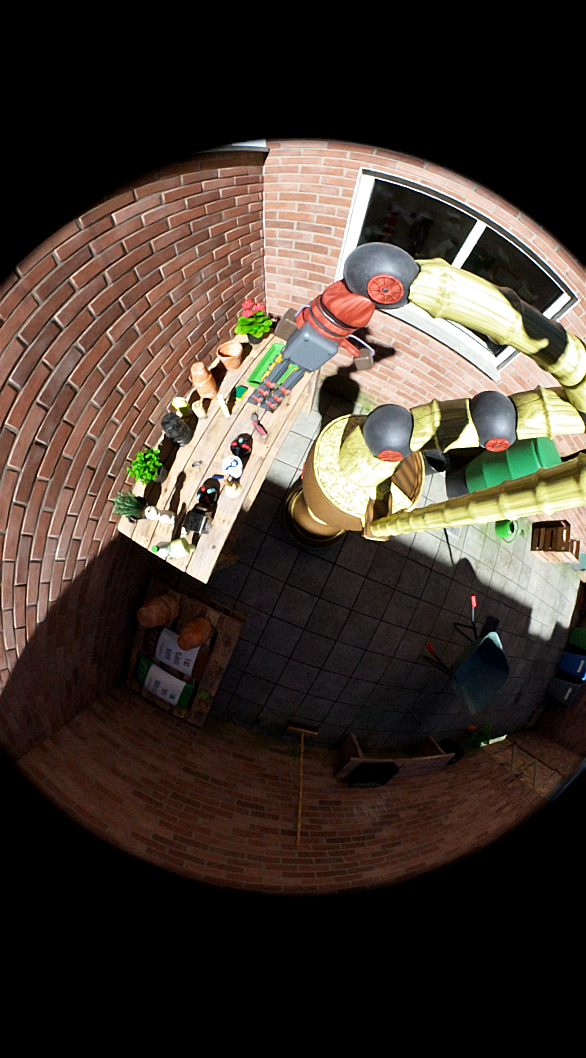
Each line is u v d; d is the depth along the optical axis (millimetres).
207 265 580
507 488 184
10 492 327
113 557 1065
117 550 1084
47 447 445
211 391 1070
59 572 649
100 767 420
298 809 716
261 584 1829
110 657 1189
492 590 1953
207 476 1078
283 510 1910
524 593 1982
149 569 1544
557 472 115
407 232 900
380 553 1918
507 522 1864
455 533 1984
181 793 601
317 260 781
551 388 177
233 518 1064
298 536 1719
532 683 1835
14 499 351
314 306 187
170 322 685
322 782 1123
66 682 658
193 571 1022
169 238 301
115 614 1200
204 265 566
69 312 238
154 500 1046
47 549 561
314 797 917
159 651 1337
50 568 589
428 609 1887
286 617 1810
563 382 120
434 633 1863
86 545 812
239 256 671
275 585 1835
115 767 509
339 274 876
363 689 1762
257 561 1848
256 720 1645
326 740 1663
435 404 349
